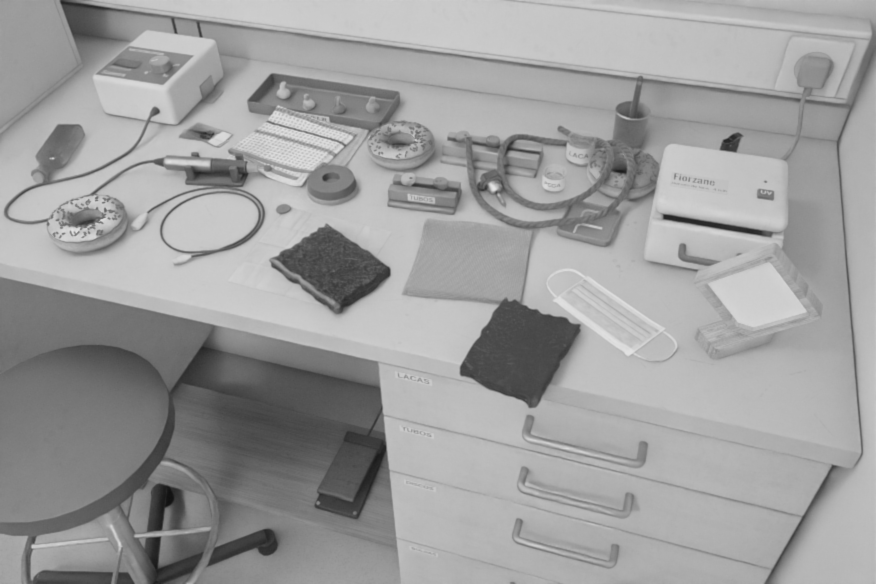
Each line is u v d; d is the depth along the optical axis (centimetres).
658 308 101.2
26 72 135.1
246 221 115.2
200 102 138.5
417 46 132.4
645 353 95.9
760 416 89.1
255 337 208.8
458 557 131.9
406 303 102.7
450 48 130.9
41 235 113.8
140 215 114.9
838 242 109.4
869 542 79.3
